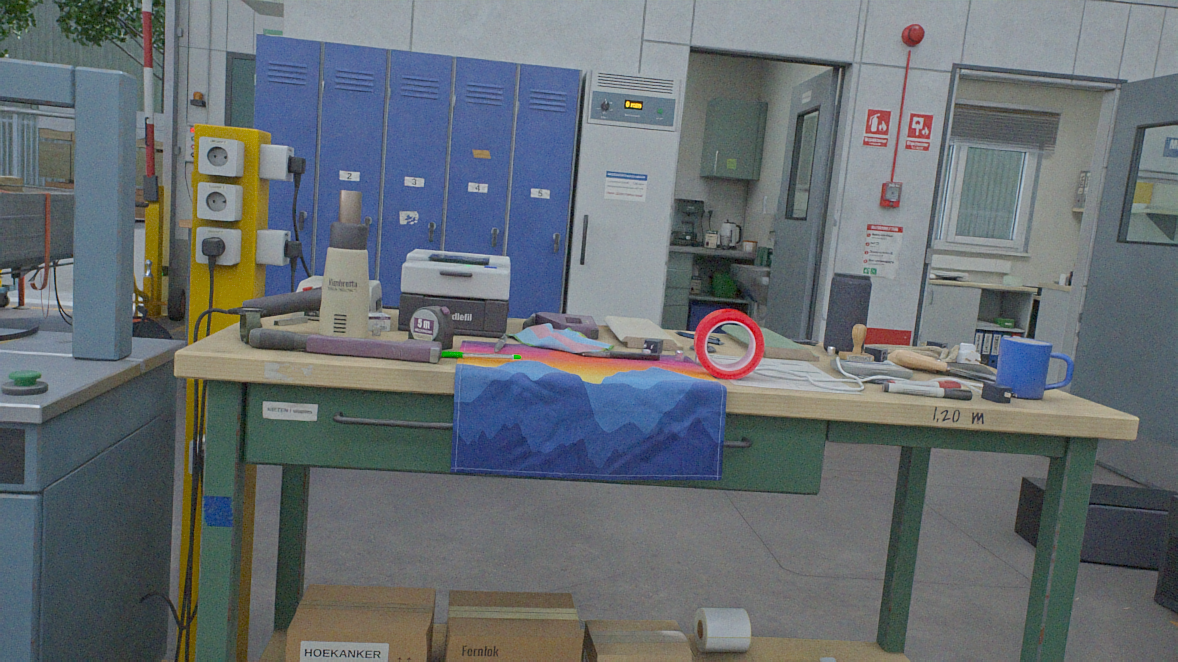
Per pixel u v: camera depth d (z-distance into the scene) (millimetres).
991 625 2783
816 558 3195
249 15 7113
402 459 1405
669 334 1962
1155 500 3495
